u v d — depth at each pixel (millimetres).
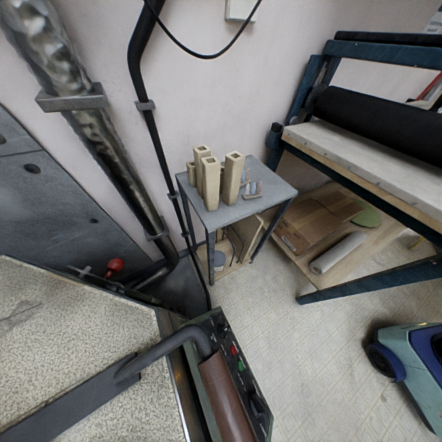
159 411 145
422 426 659
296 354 788
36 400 145
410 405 696
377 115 397
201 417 199
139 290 850
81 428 137
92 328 182
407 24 557
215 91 412
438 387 577
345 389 718
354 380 738
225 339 314
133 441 134
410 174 362
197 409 197
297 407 675
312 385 720
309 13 385
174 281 980
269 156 679
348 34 401
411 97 1004
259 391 291
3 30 182
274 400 685
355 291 555
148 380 157
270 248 1175
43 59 199
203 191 396
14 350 166
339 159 406
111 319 188
